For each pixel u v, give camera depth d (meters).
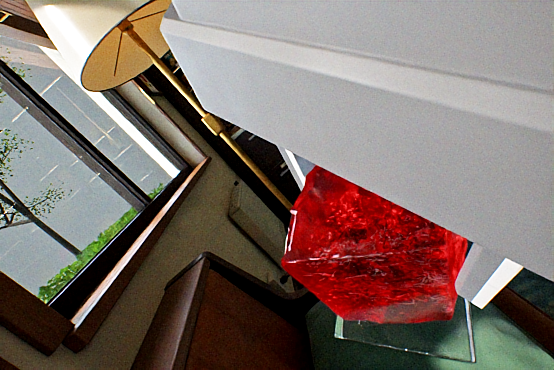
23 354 0.404
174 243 0.911
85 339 0.455
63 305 0.604
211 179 1.715
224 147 2.315
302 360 0.664
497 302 0.548
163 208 1.118
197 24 0.056
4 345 0.394
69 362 0.443
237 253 1.265
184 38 0.060
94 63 0.921
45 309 0.453
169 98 2.207
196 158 1.915
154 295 0.685
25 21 1.199
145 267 0.727
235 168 2.395
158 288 0.713
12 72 1.031
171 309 0.588
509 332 0.424
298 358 0.659
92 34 0.668
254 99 0.057
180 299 0.597
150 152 1.870
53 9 0.678
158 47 1.033
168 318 0.562
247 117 0.065
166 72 0.871
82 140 1.093
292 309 0.780
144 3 0.680
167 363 0.430
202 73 0.065
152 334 0.555
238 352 0.517
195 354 0.465
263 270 1.379
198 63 0.063
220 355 0.493
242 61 0.051
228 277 0.734
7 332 0.406
